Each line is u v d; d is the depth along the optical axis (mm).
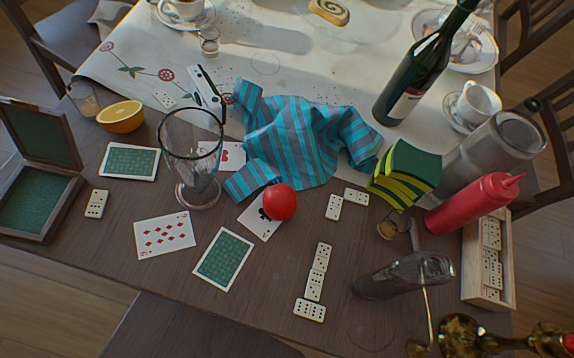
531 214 1637
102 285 1165
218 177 601
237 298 511
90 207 528
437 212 593
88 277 1169
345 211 613
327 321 518
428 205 650
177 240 536
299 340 499
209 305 500
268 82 725
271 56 757
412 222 612
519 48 1317
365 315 533
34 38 1047
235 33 776
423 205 648
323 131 663
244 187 565
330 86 752
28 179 530
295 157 608
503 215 618
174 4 707
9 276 1130
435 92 805
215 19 761
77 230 517
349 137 618
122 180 567
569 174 1019
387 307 545
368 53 822
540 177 1761
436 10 928
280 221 582
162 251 524
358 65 797
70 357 1056
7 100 449
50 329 1081
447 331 530
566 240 1601
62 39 1065
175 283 506
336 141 654
